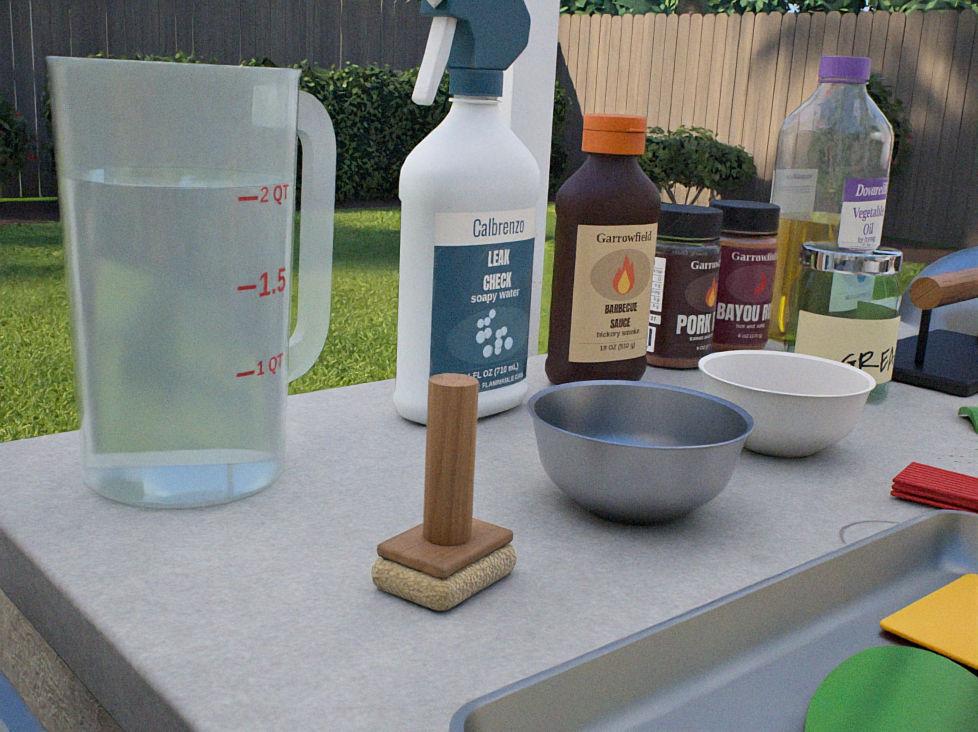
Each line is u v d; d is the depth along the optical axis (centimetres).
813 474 66.4
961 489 61.4
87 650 45.9
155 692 40.6
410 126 968.4
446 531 48.0
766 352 75.3
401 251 69.7
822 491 63.6
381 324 497.0
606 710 38.9
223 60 942.0
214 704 39.3
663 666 40.9
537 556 52.9
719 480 55.5
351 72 931.2
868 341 80.7
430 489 47.9
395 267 647.1
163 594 47.2
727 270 93.0
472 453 47.8
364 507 57.8
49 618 49.3
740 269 92.7
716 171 944.9
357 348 452.9
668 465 53.4
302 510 57.0
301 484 60.5
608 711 38.9
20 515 54.5
